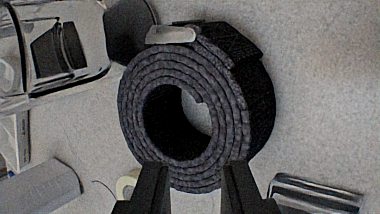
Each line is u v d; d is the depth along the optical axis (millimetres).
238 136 189
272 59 215
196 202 295
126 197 325
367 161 192
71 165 409
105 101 328
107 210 390
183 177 224
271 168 239
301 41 199
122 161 340
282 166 233
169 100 258
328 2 180
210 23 209
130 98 232
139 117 231
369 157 190
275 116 225
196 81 195
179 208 310
